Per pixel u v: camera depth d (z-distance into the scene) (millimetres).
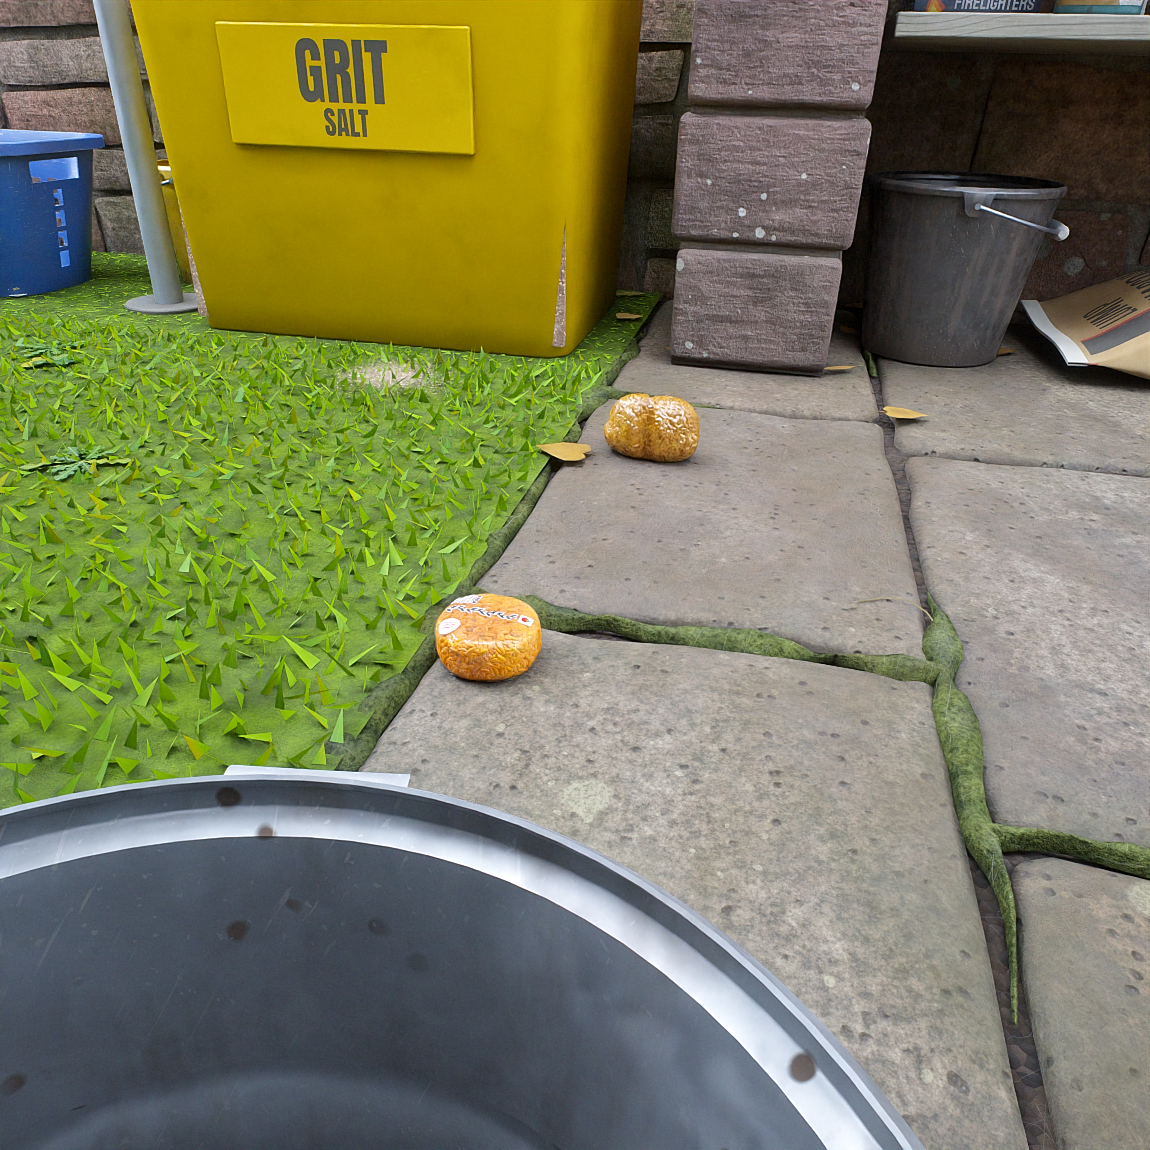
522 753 521
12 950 180
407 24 1065
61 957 185
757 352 1208
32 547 723
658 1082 166
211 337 1300
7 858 177
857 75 1026
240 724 504
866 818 483
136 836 183
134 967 191
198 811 188
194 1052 203
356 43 1082
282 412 1023
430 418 1018
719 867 450
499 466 898
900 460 981
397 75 1090
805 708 566
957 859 461
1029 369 1270
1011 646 638
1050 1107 358
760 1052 146
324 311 1283
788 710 564
